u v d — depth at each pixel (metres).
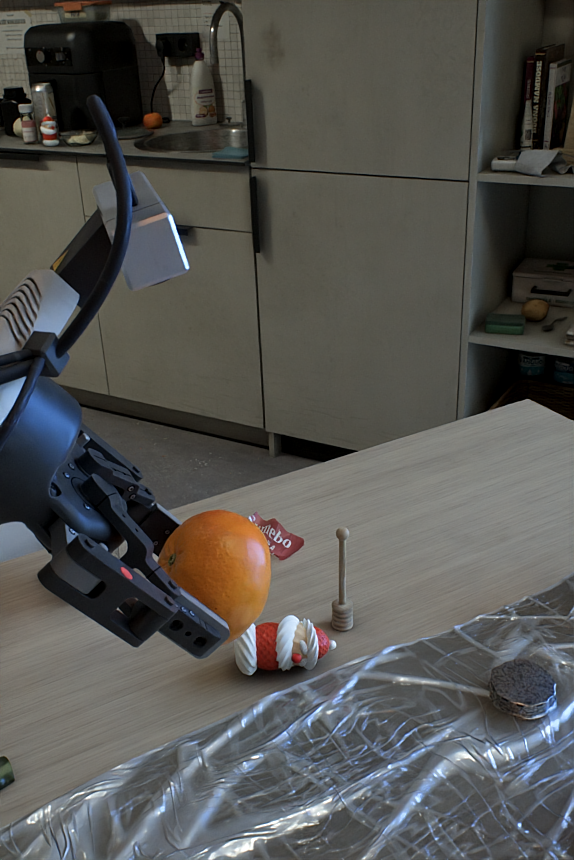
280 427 2.684
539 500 1.052
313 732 0.742
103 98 2.889
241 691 0.789
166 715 0.766
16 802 0.691
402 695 0.775
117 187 0.331
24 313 0.347
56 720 0.767
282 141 2.294
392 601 0.893
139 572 0.956
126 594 0.381
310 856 0.637
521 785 0.684
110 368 2.939
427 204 2.170
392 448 1.183
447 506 1.048
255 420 2.721
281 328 2.534
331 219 2.315
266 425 2.708
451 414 2.375
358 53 2.103
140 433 2.969
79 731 0.754
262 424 2.714
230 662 0.823
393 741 0.729
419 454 1.165
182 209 2.535
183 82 3.046
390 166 2.177
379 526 1.016
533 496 1.060
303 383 2.575
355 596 0.903
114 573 0.375
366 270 2.325
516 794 0.677
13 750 0.738
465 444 1.184
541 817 0.658
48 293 0.355
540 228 2.538
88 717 0.768
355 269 2.340
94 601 0.378
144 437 2.941
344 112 2.179
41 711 0.777
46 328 0.351
